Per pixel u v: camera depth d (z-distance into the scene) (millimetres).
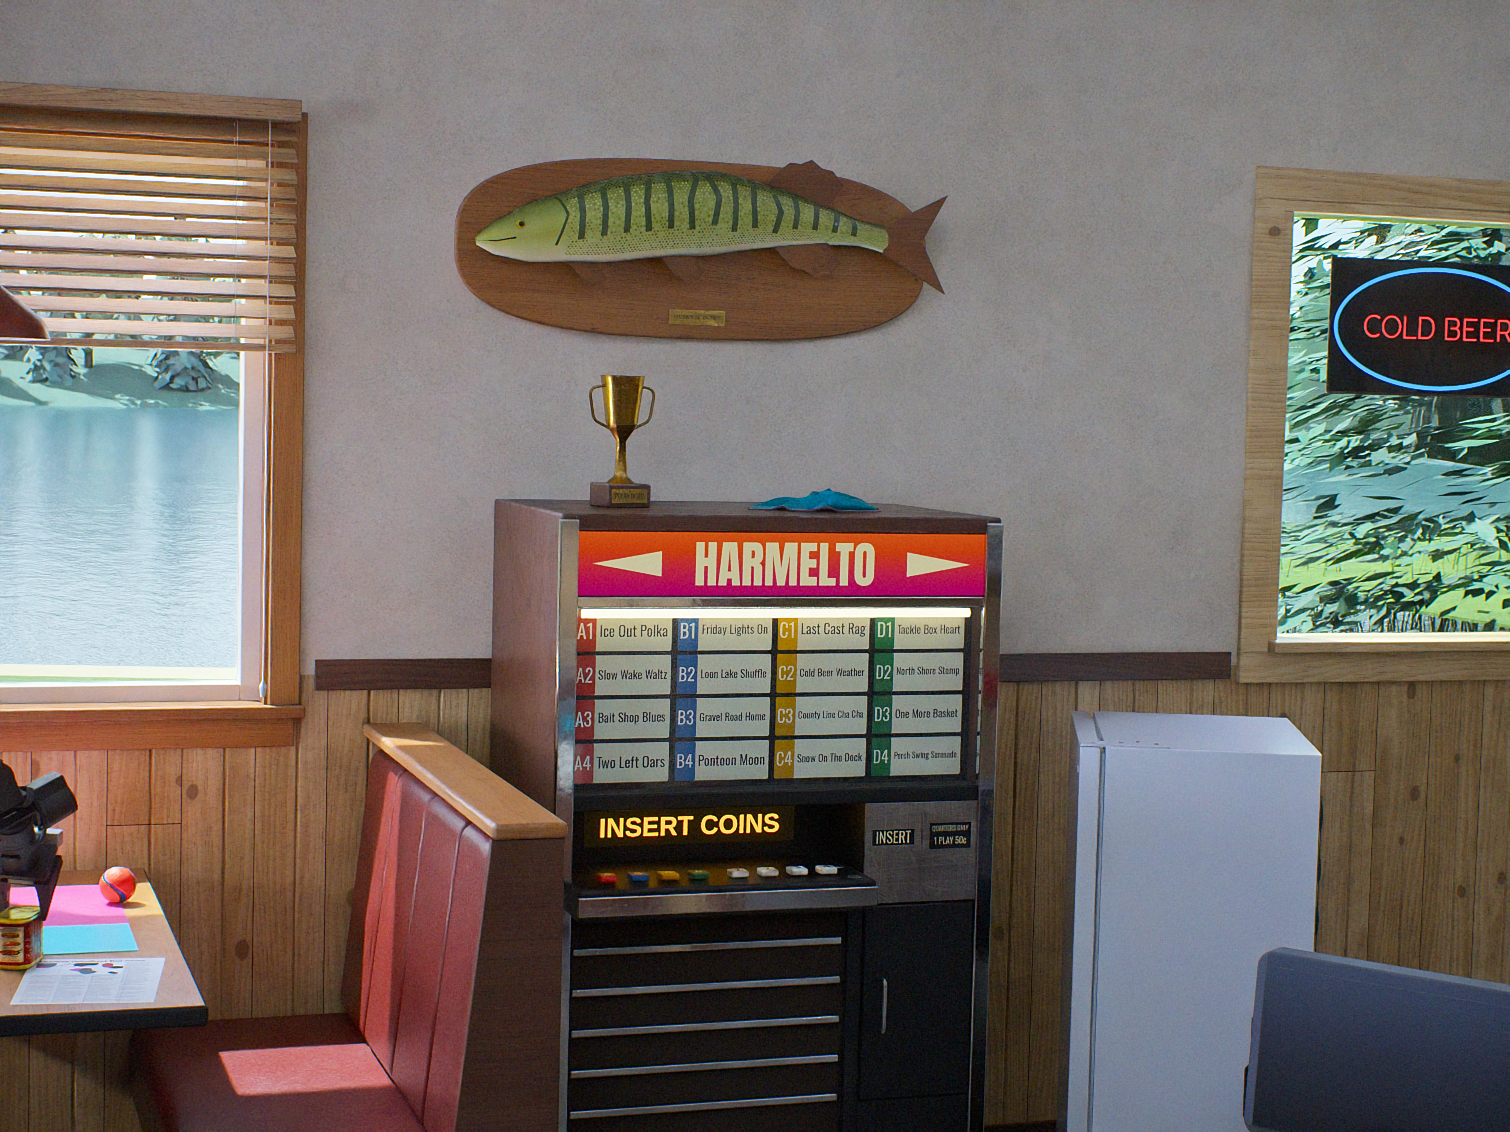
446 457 4954
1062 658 5399
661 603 4532
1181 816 4665
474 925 3933
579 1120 4564
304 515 4873
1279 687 5591
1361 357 5612
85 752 4772
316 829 4924
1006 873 5408
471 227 4915
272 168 4779
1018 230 5311
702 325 5080
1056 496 5383
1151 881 4678
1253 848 4657
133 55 4710
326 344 4863
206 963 4874
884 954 4718
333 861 4939
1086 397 5389
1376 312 5616
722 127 5087
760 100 5108
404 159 4886
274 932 4912
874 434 5239
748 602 4584
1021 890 5423
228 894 4878
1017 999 5438
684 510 4691
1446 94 5619
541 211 4870
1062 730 5427
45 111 4653
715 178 4966
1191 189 5433
